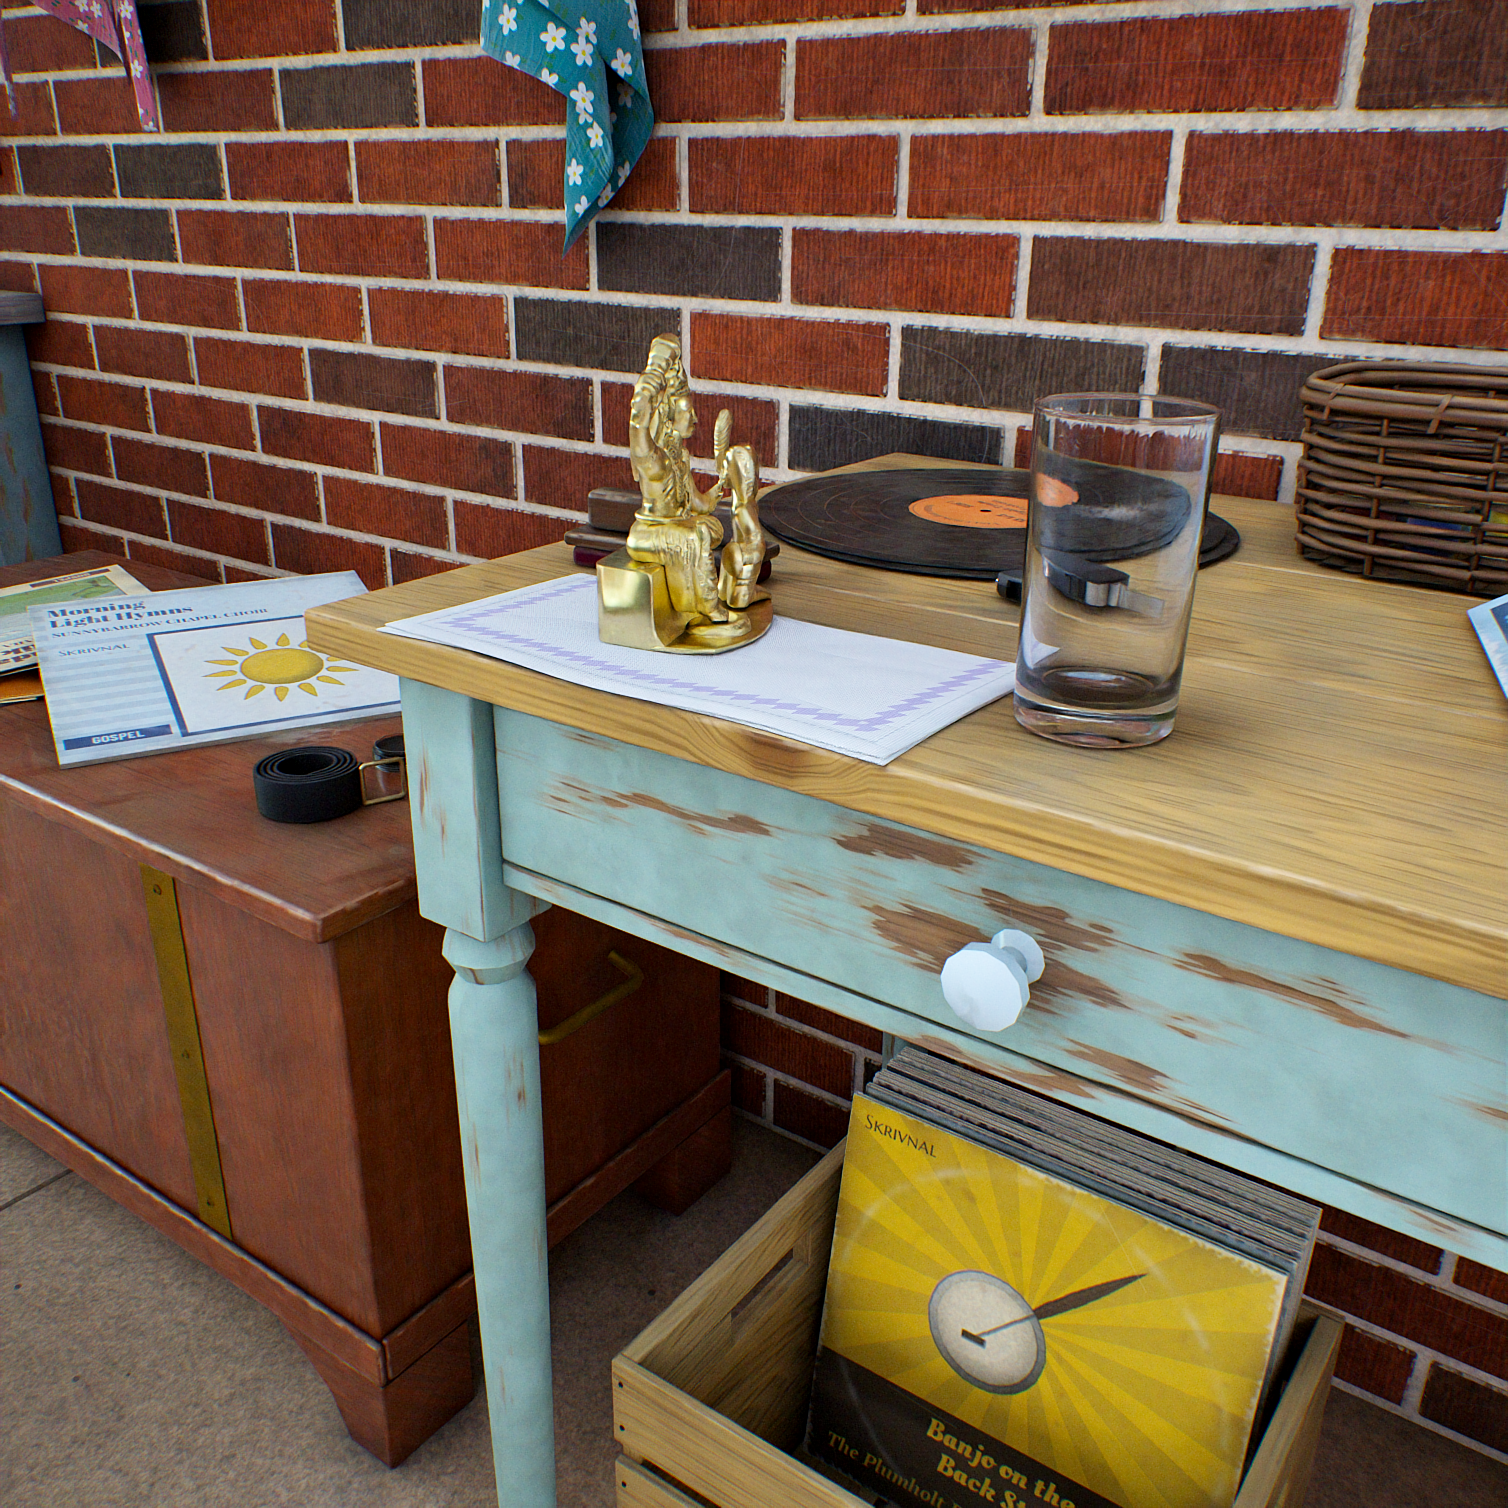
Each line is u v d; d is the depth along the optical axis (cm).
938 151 104.5
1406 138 86.6
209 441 169.3
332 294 148.4
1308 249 91.8
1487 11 82.2
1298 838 45.4
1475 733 54.6
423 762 70.4
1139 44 94.0
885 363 112.5
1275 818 46.8
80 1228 133.2
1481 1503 107.1
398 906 94.1
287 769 105.1
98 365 178.2
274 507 165.7
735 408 122.4
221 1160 111.0
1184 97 93.4
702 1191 138.6
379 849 97.8
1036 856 48.1
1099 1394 93.4
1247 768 50.9
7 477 188.4
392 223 139.9
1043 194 100.9
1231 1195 91.7
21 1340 120.2
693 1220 135.4
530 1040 77.3
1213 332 97.2
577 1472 108.6
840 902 58.6
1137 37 93.9
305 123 142.9
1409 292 89.1
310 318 151.6
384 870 94.8
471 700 67.1
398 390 146.9
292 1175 104.8
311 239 147.6
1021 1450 97.5
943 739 53.2
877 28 104.6
